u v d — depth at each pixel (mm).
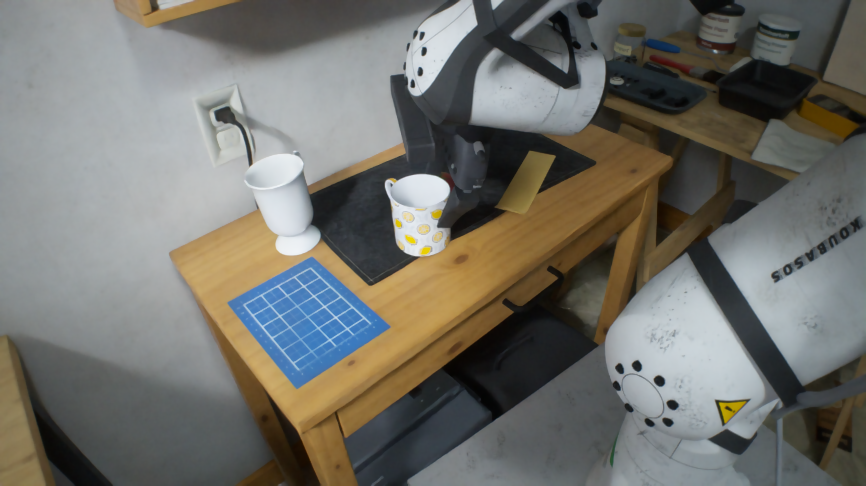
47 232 650
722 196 1569
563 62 427
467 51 375
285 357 604
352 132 942
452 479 618
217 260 743
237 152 798
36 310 682
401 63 944
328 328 637
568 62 429
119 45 614
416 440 983
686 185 1862
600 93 446
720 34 1372
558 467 626
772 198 300
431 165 725
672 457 435
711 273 302
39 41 546
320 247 760
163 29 643
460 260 731
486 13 346
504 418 681
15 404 561
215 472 1093
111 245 724
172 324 858
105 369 802
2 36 515
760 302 280
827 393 259
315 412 550
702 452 415
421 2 909
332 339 624
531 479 615
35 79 561
